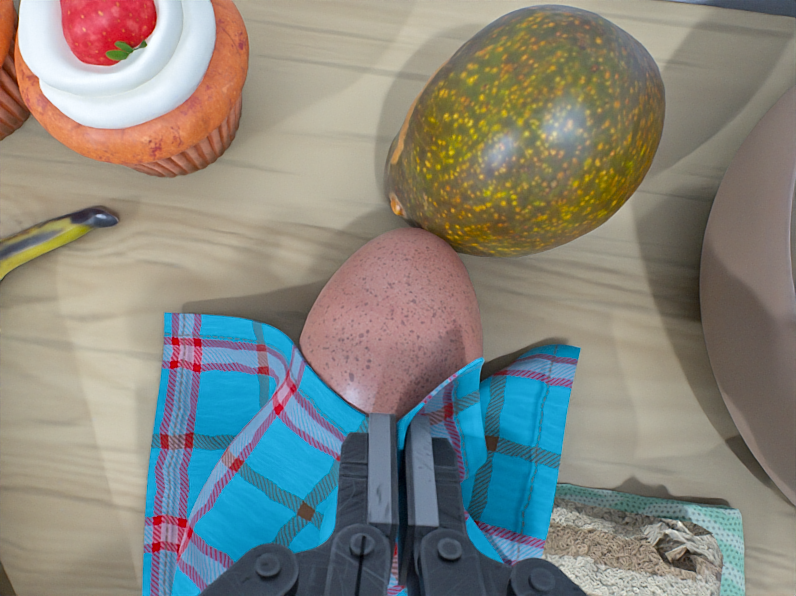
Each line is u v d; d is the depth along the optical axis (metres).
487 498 0.212
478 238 0.200
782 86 0.262
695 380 0.243
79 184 0.252
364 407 0.185
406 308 0.188
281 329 0.244
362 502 0.150
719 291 0.210
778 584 0.231
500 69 0.175
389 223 0.251
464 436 0.191
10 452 0.235
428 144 0.194
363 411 0.186
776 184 0.185
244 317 0.244
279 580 0.126
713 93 0.262
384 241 0.206
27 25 0.190
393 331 0.185
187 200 0.251
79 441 0.236
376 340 0.185
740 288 0.197
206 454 0.235
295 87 0.259
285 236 0.250
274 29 0.263
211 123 0.210
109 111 0.195
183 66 0.196
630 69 0.173
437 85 0.193
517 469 0.216
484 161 0.180
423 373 0.185
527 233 0.193
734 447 0.239
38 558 0.229
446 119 0.186
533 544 0.210
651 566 0.203
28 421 0.237
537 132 0.171
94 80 0.190
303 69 0.261
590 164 0.174
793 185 0.176
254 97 0.259
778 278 0.178
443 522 0.147
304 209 0.251
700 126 0.259
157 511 0.231
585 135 0.171
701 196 0.254
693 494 0.236
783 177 0.182
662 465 0.238
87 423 0.237
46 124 0.208
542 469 0.217
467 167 0.184
